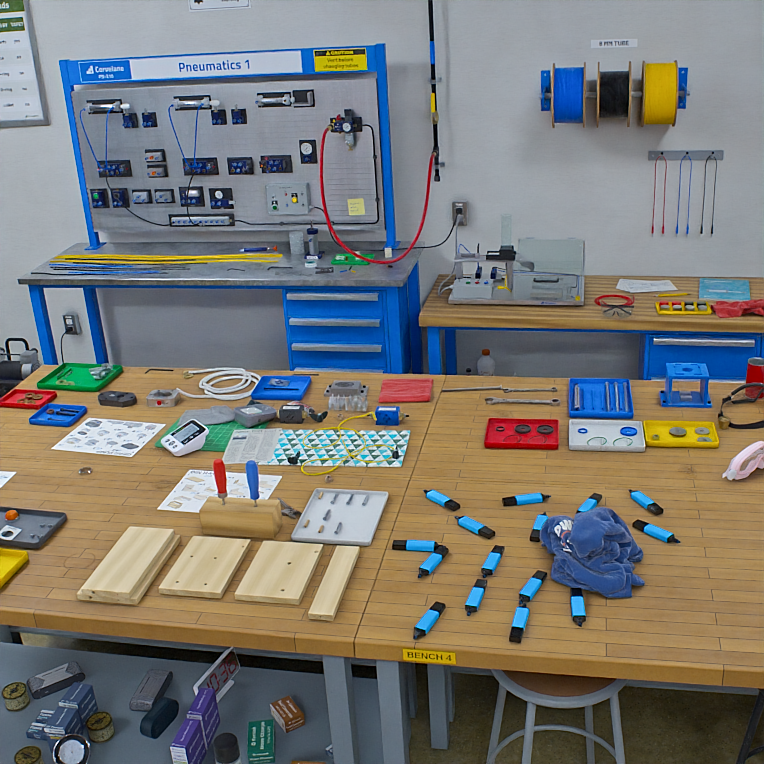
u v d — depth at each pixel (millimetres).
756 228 4491
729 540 2331
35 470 2848
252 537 2461
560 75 4156
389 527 2470
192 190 4721
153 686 2927
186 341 5296
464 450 2822
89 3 4642
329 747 2685
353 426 3002
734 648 1977
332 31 4489
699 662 1946
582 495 2559
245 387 3316
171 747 2576
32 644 3528
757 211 4460
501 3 4303
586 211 4610
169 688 2970
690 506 2480
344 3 4428
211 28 4586
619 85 4113
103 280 4490
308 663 3366
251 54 4443
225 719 2836
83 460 2890
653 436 2807
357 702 2876
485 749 2958
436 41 4422
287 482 2707
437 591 2214
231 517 2449
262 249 4728
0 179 5111
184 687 2971
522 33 4339
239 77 4657
